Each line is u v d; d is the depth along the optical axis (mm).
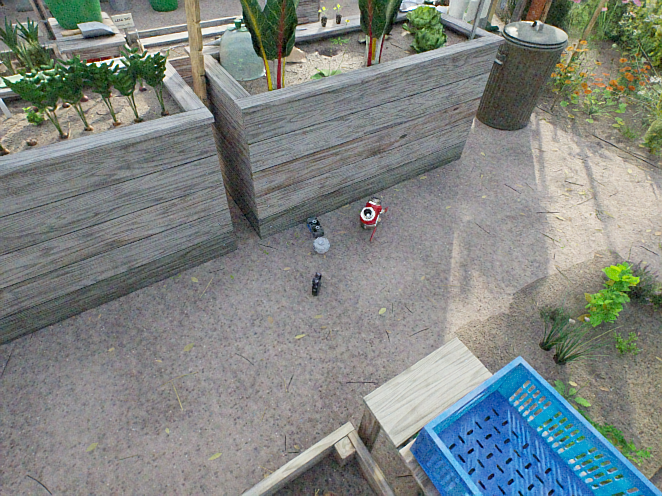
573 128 2782
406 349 1571
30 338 1553
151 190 1443
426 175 2365
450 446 924
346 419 1378
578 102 3044
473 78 2042
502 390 988
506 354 1549
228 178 2068
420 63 1749
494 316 1690
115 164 1309
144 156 1345
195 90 1750
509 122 2705
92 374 1463
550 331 1508
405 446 921
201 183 1542
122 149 1289
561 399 837
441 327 1645
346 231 2016
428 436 797
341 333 1610
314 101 1583
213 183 1573
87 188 1310
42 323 1567
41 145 1305
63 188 1269
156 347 1543
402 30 2137
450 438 923
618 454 768
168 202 1516
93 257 1494
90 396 1408
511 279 1833
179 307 1673
